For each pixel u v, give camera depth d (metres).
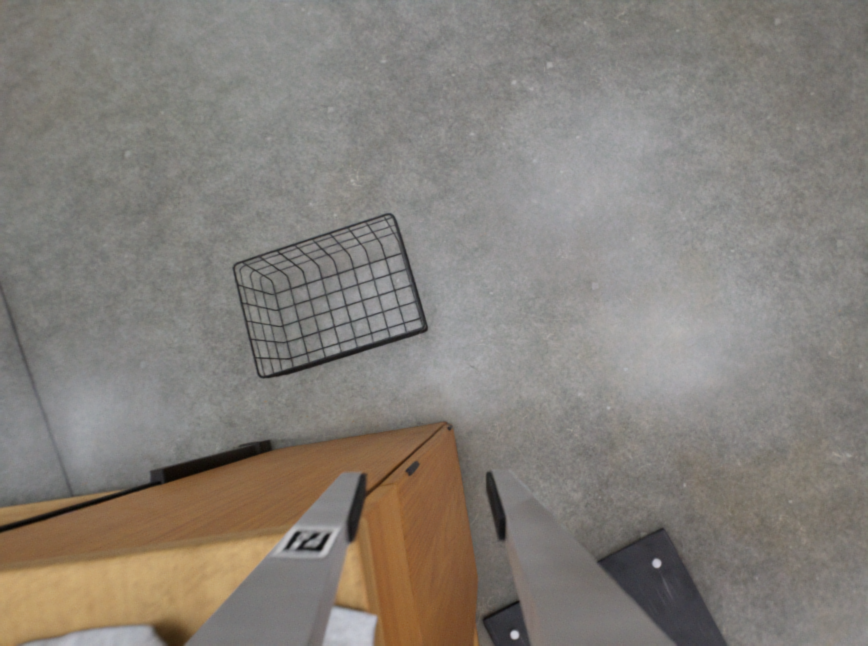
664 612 1.021
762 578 1.023
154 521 0.423
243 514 0.390
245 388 1.170
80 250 1.251
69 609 0.276
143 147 1.269
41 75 1.324
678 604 1.020
